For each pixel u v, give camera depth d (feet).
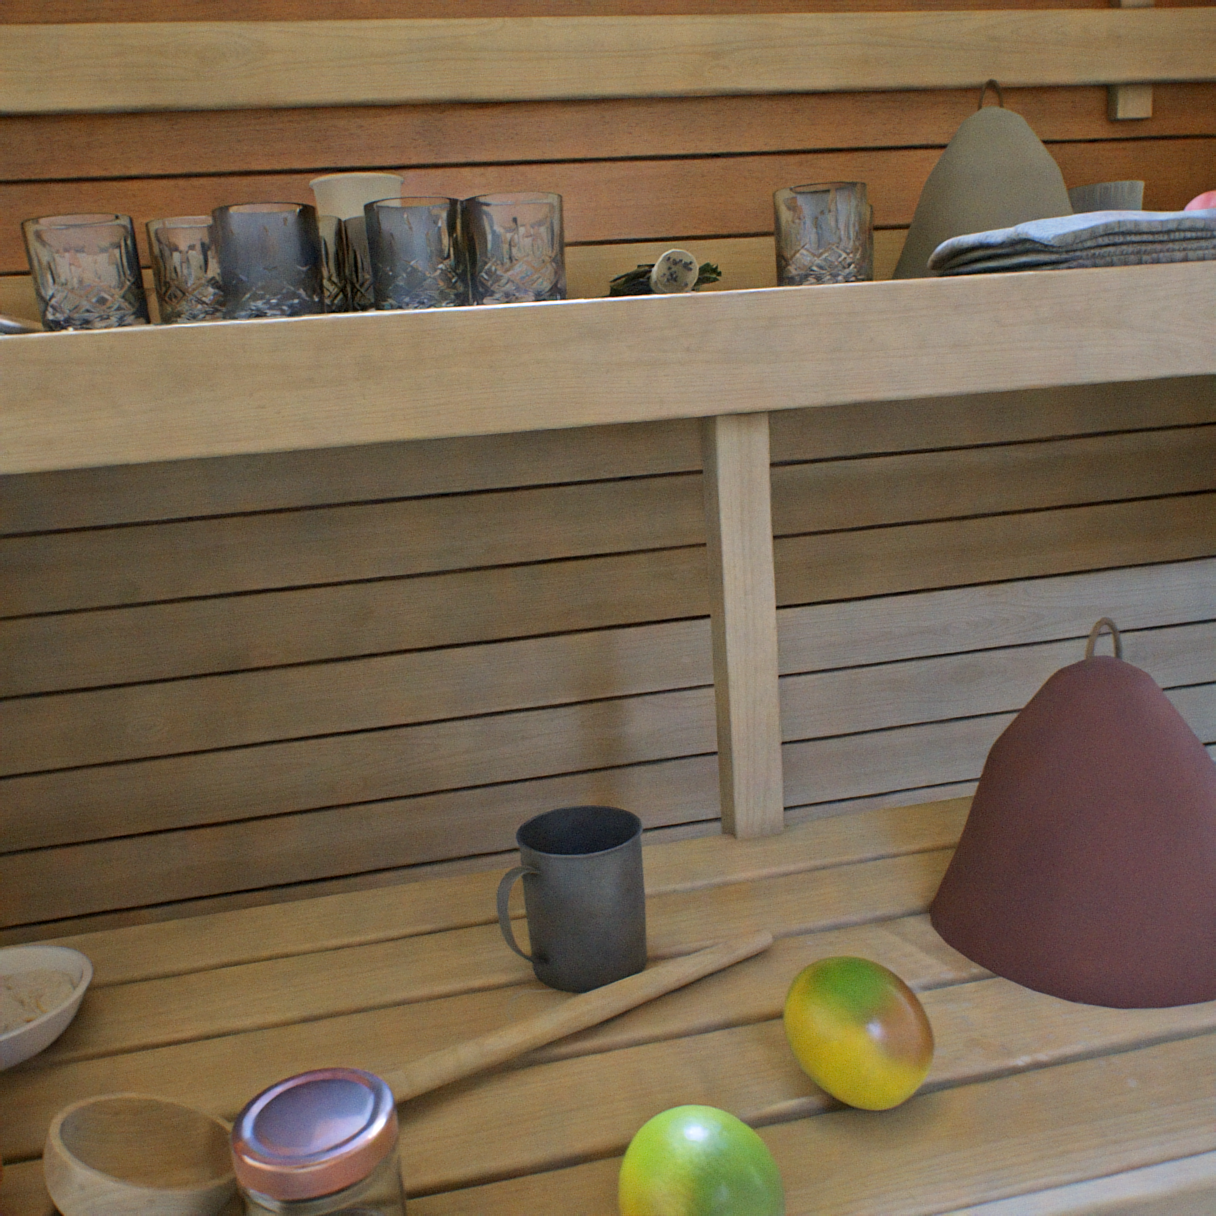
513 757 4.901
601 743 4.972
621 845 2.446
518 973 2.602
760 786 3.204
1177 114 4.964
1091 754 2.400
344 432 2.659
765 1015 2.389
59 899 4.617
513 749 4.894
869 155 4.717
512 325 2.691
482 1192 1.918
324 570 4.583
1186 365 3.079
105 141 4.128
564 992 2.507
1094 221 3.058
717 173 4.603
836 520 4.999
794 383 2.862
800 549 4.990
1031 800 2.448
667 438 4.771
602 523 4.783
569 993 2.502
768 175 4.647
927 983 2.459
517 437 4.641
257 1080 2.270
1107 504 5.264
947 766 5.353
